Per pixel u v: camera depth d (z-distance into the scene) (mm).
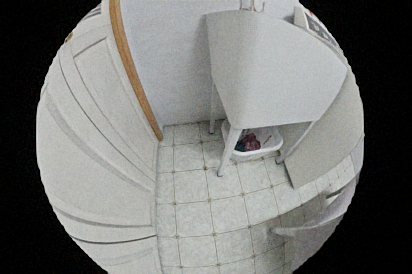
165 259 481
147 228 503
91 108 289
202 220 652
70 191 158
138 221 454
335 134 338
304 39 139
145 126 769
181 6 402
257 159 880
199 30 534
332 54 133
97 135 317
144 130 743
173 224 638
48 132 113
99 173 300
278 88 262
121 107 486
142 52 586
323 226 164
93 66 272
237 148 895
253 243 522
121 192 397
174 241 567
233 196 733
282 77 233
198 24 503
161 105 939
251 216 638
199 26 513
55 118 140
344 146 274
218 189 770
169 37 546
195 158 919
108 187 328
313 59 175
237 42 195
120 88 474
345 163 679
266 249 474
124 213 371
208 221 646
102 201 276
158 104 926
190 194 759
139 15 393
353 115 195
